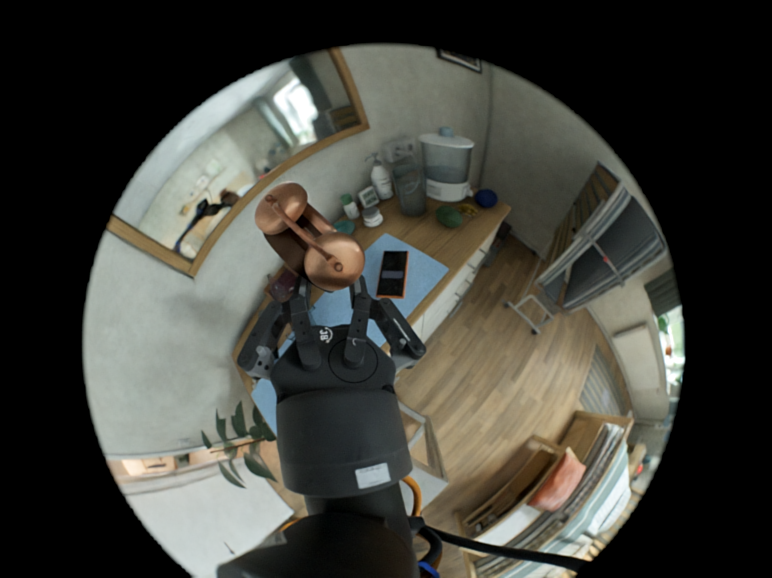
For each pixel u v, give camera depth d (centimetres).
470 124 35.0
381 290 43.3
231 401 68.9
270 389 46.2
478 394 111.8
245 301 48.7
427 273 42.9
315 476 5.1
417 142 40.9
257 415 73.7
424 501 35.6
